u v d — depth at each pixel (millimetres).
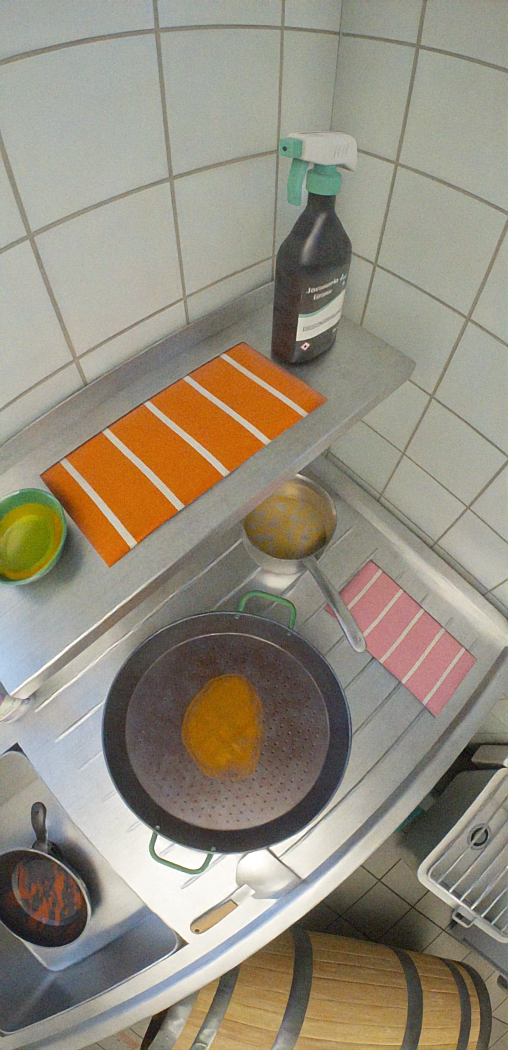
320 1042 460
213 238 424
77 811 593
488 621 735
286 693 700
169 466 428
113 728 644
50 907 679
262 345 521
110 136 260
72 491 415
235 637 750
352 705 693
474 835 1042
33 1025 337
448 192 360
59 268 326
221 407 466
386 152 374
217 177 362
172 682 709
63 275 334
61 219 291
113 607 361
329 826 589
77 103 219
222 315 517
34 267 307
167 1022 505
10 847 754
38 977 533
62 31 161
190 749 652
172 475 423
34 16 139
